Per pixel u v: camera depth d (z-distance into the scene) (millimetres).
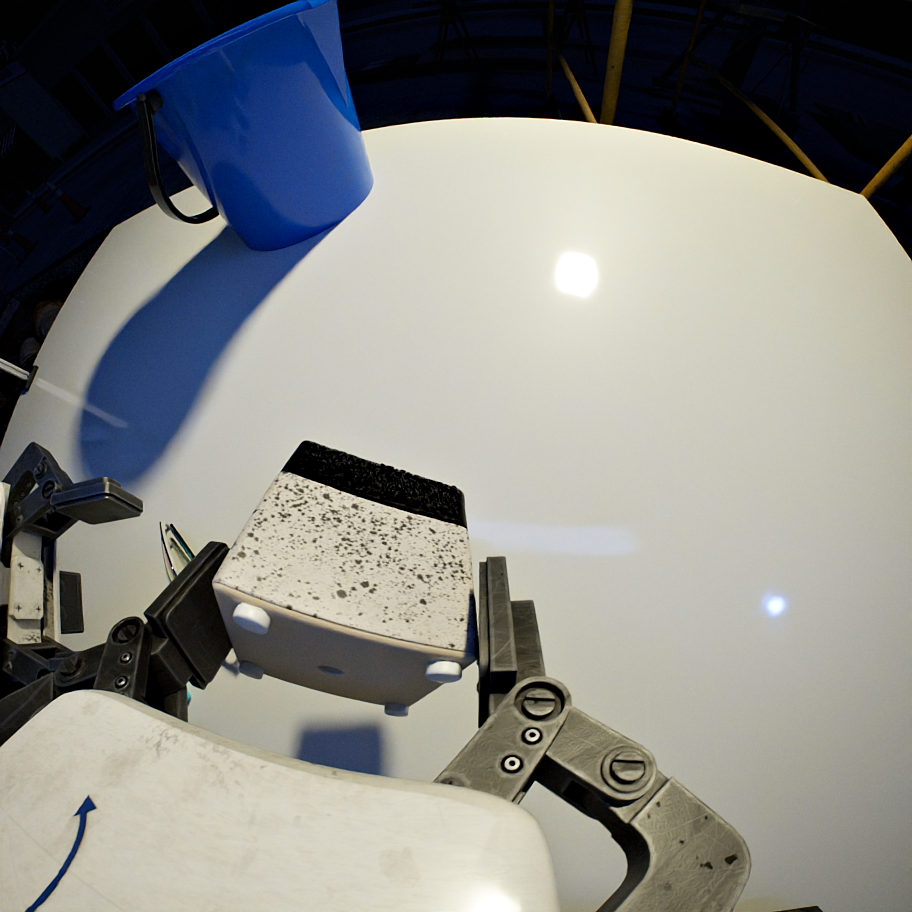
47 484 103
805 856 117
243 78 179
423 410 298
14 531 89
